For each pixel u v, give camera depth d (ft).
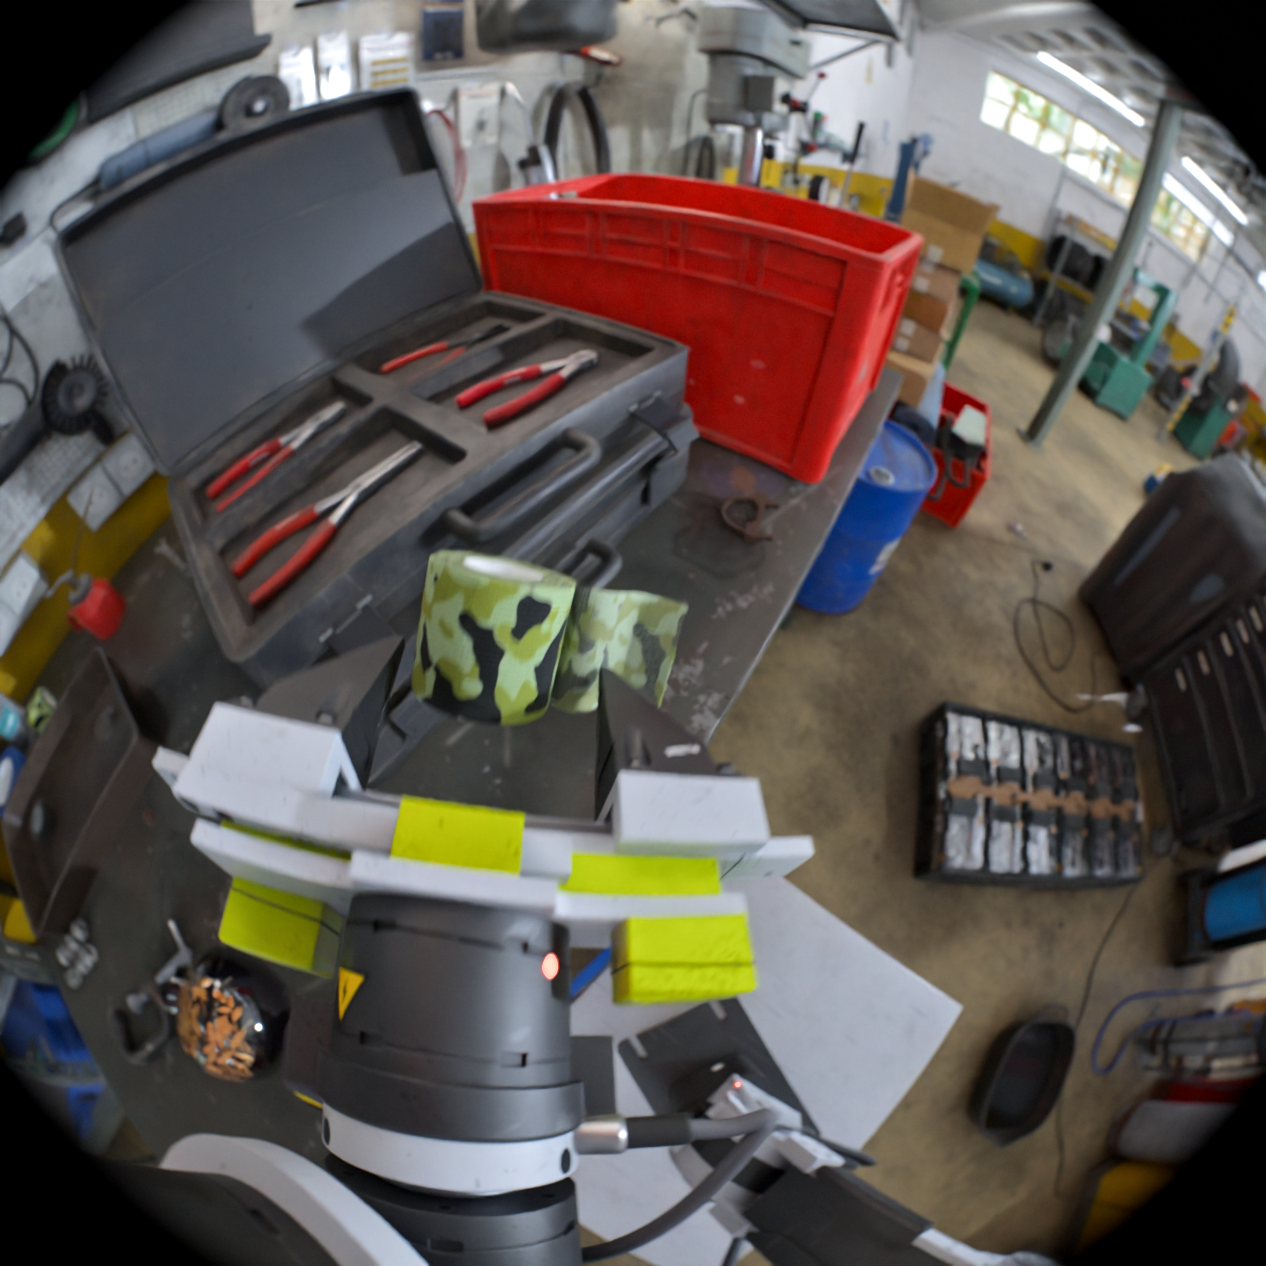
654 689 0.687
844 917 3.519
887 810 4.037
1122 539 4.470
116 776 1.010
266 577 1.038
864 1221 0.333
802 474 1.955
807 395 1.701
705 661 1.544
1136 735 4.270
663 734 0.504
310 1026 0.218
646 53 2.466
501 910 0.289
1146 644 4.200
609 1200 0.811
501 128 2.308
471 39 1.485
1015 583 5.613
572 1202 0.168
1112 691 4.653
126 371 0.893
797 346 1.567
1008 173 9.635
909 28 5.214
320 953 0.300
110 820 1.001
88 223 0.479
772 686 4.754
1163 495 3.651
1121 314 11.235
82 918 0.808
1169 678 3.655
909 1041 1.097
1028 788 3.623
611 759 0.478
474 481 1.091
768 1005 1.225
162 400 1.055
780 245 1.292
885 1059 1.072
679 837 0.388
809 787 4.188
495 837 0.314
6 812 0.777
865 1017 1.171
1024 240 11.807
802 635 5.086
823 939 1.340
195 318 1.020
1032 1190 1.346
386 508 1.162
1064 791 3.564
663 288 1.669
